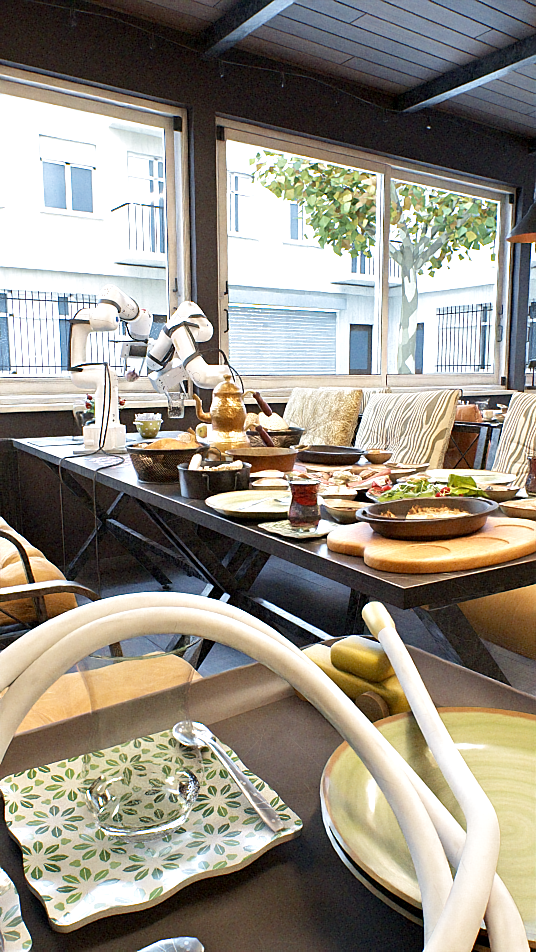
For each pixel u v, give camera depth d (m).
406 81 4.076
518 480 2.230
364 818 0.317
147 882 0.288
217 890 0.296
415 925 0.277
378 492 1.390
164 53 3.430
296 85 3.894
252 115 3.755
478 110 4.535
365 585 0.950
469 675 0.470
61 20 3.134
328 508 1.251
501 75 3.753
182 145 3.608
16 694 0.275
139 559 3.198
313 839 0.328
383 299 4.556
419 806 0.269
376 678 0.431
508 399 5.336
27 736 0.393
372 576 0.936
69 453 2.379
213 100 3.612
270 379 4.113
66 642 0.288
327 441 3.220
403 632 2.725
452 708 0.395
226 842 0.314
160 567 3.653
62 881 0.289
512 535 1.074
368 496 1.379
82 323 2.407
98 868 0.299
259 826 0.324
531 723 0.383
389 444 2.867
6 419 3.204
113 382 2.410
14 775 0.360
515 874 0.285
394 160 4.459
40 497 3.339
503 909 0.231
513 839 0.306
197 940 0.263
